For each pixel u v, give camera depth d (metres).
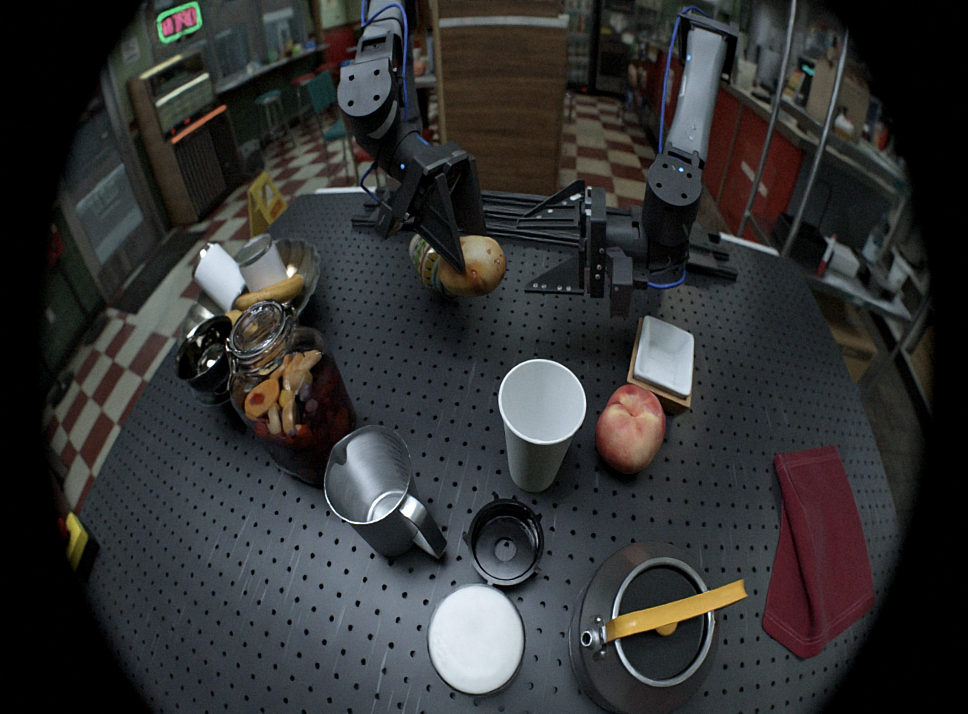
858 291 0.791
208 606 0.307
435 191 0.378
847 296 0.798
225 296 0.555
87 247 1.748
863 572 0.265
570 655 0.294
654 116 3.125
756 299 0.622
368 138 0.353
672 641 0.239
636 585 0.275
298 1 3.648
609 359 0.536
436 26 1.248
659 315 0.594
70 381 1.452
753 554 0.332
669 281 0.654
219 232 2.469
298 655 0.295
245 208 2.693
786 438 0.423
